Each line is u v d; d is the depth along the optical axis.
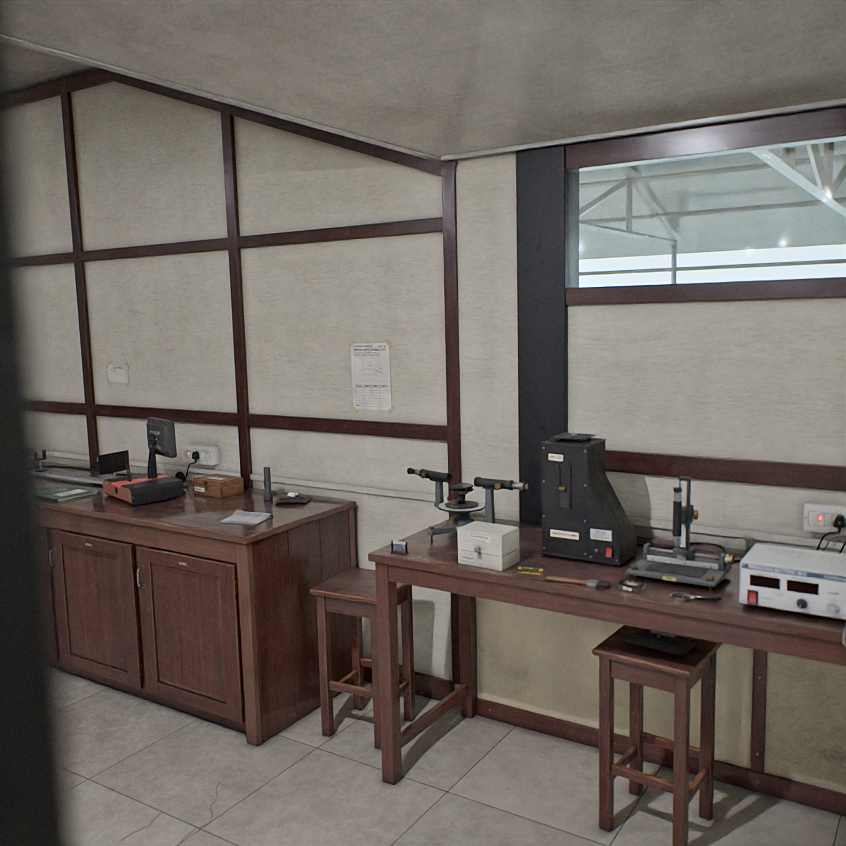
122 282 4.488
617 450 3.093
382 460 3.696
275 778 3.084
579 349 3.134
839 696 2.752
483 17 2.234
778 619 2.226
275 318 3.932
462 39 2.359
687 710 2.519
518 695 3.416
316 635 3.588
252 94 2.854
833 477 2.698
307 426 3.878
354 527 3.777
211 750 3.294
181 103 4.088
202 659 3.406
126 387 4.577
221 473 4.235
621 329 3.038
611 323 3.055
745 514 2.882
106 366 4.644
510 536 2.724
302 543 3.480
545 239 3.124
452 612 3.563
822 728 2.793
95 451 4.758
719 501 2.924
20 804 0.264
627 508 3.109
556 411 3.185
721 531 2.917
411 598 3.436
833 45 2.226
